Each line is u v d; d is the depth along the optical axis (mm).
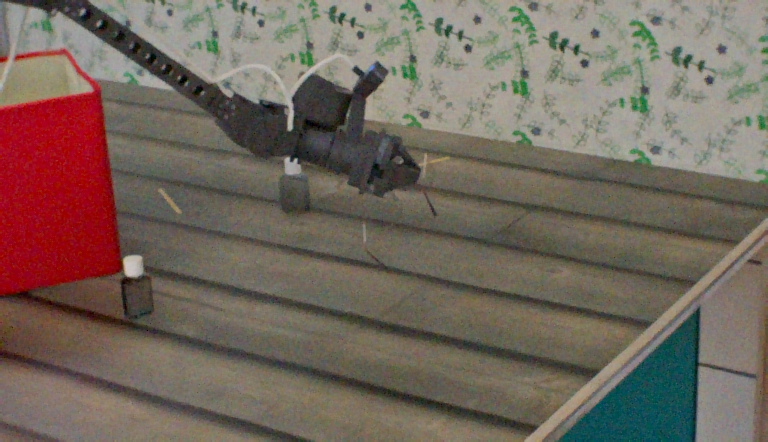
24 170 2250
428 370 2035
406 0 2842
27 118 2227
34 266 2304
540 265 2323
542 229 2448
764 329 2631
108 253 2343
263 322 2188
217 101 2123
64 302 2278
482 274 2303
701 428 2934
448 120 2883
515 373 2016
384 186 2203
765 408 2689
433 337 2122
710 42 2555
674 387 2938
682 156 2654
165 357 2102
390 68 2912
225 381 2031
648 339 2122
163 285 2319
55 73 2491
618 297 2209
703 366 2888
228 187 2681
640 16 2606
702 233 2404
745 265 2768
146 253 2433
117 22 2026
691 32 2567
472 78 2825
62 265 2321
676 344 2904
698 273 2270
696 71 2586
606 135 2719
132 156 2851
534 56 2741
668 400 2956
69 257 2321
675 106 2629
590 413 3069
